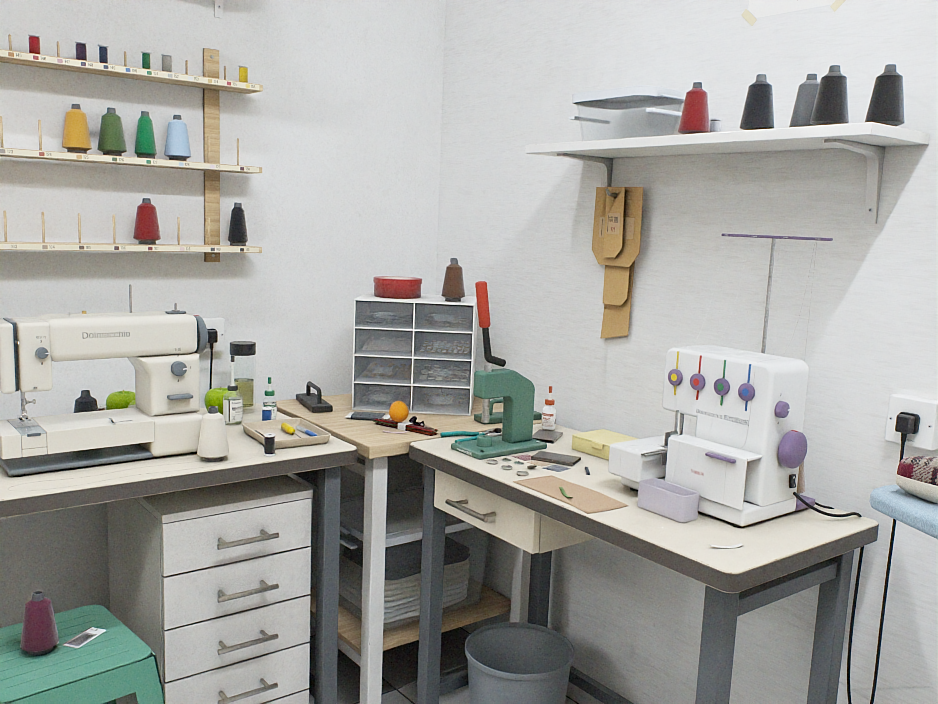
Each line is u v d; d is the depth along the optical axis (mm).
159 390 1816
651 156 2029
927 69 1538
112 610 2123
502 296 2505
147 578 1879
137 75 2048
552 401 2200
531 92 2354
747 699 1924
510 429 2005
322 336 2544
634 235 2049
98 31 2061
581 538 1814
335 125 2470
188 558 1823
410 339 2521
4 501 1532
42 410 2111
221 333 2321
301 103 2398
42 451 1668
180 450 1834
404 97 2592
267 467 1833
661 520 1561
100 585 2259
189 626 1847
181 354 1855
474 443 1994
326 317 2543
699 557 1392
